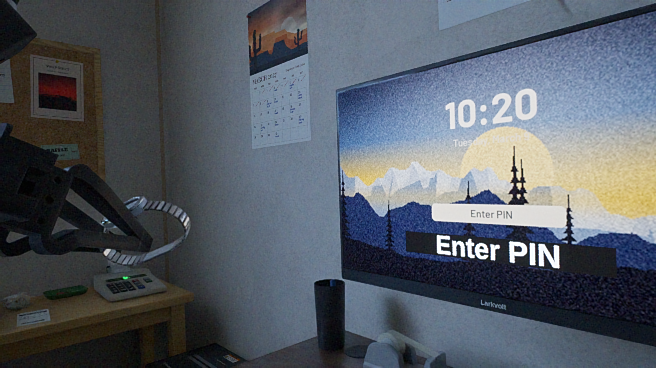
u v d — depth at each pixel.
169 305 1.432
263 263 1.334
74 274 1.617
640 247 0.398
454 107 0.540
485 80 0.507
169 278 1.866
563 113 0.444
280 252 1.263
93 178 0.251
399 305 0.930
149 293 1.473
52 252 0.229
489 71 0.503
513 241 0.488
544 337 0.703
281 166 1.244
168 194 1.868
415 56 0.876
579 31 0.431
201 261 1.668
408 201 0.599
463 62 0.528
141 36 1.797
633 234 0.402
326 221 1.103
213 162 1.564
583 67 0.429
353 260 0.686
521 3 0.712
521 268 0.483
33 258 1.529
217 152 1.538
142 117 1.796
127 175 1.752
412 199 0.594
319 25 1.097
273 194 1.280
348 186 0.688
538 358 0.711
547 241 0.461
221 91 1.500
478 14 0.769
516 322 0.737
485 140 0.510
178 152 1.800
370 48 0.968
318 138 1.115
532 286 0.474
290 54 1.191
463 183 0.534
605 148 0.417
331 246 1.091
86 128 1.640
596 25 0.420
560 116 0.447
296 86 1.175
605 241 0.420
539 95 0.462
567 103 0.441
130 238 0.281
